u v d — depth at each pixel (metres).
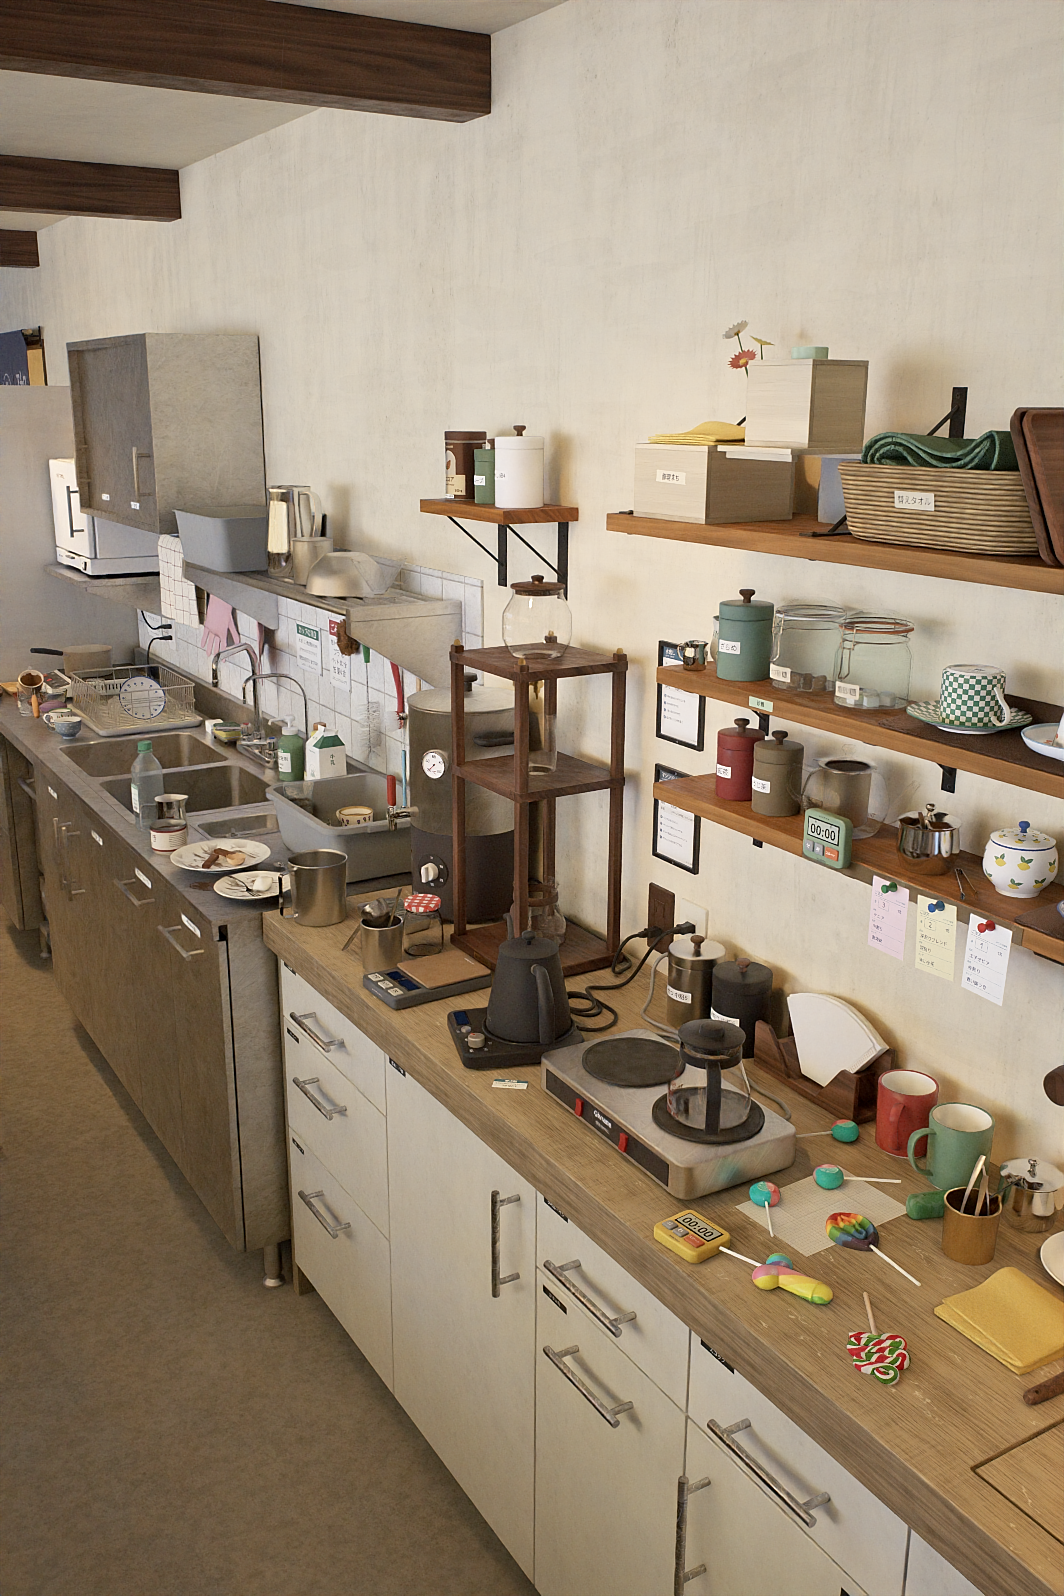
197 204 3.898
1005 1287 1.541
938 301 1.716
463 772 2.423
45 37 2.131
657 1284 1.651
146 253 4.348
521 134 2.455
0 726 4.328
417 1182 2.288
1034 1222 1.669
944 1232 1.633
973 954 1.608
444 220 2.729
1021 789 1.712
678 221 2.121
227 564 3.336
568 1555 2.002
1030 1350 1.453
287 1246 3.118
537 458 2.420
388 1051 2.263
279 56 2.314
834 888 2.029
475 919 2.646
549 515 2.436
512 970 2.098
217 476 3.671
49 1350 2.774
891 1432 1.354
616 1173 1.805
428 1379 2.367
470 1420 2.237
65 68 2.195
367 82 2.400
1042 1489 1.285
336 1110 2.512
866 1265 1.616
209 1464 2.479
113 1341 2.801
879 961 1.970
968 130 1.643
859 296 1.827
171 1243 3.127
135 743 4.108
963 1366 1.447
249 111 3.173
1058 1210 1.672
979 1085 1.840
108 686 4.677
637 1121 1.819
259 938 2.731
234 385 3.636
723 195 2.026
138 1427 2.567
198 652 4.436
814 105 1.848
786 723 2.069
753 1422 1.556
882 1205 1.736
